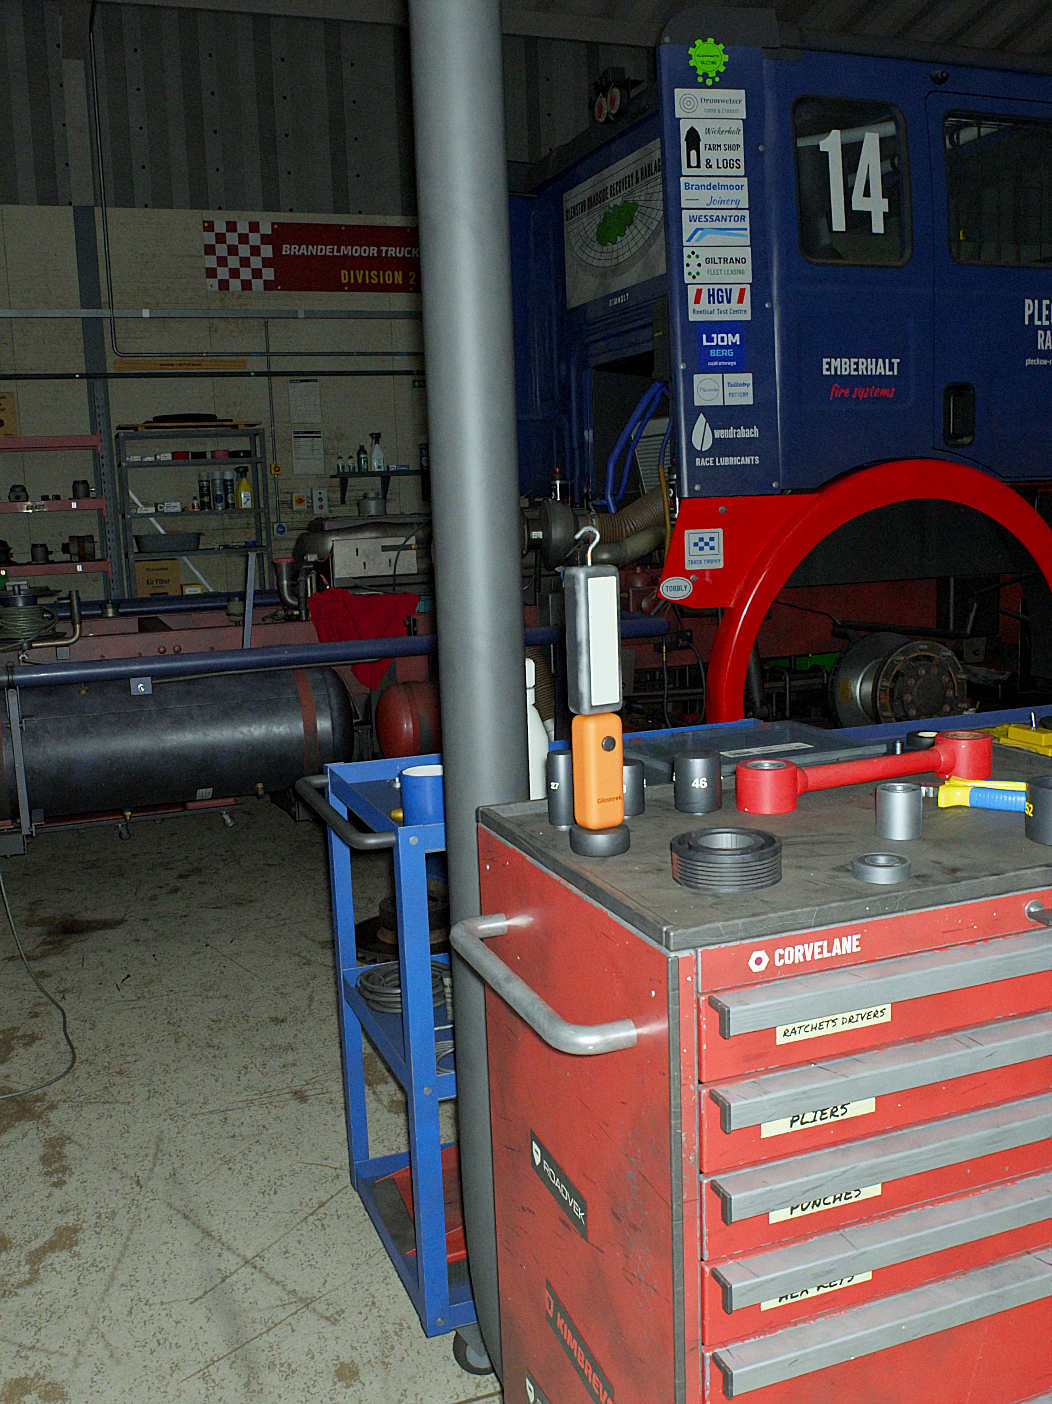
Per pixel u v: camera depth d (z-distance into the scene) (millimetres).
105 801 3968
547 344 6051
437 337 1410
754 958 946
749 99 4188
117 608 5531
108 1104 2941
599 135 5271
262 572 8848
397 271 8874
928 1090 1022
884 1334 1008
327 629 4503
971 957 992
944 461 4479
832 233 10150
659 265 4904
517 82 9033
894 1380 1053
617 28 9004
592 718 1144
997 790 1257
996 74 4510
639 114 4912
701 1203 966
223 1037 3296
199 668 3735
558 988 1141
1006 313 4577
